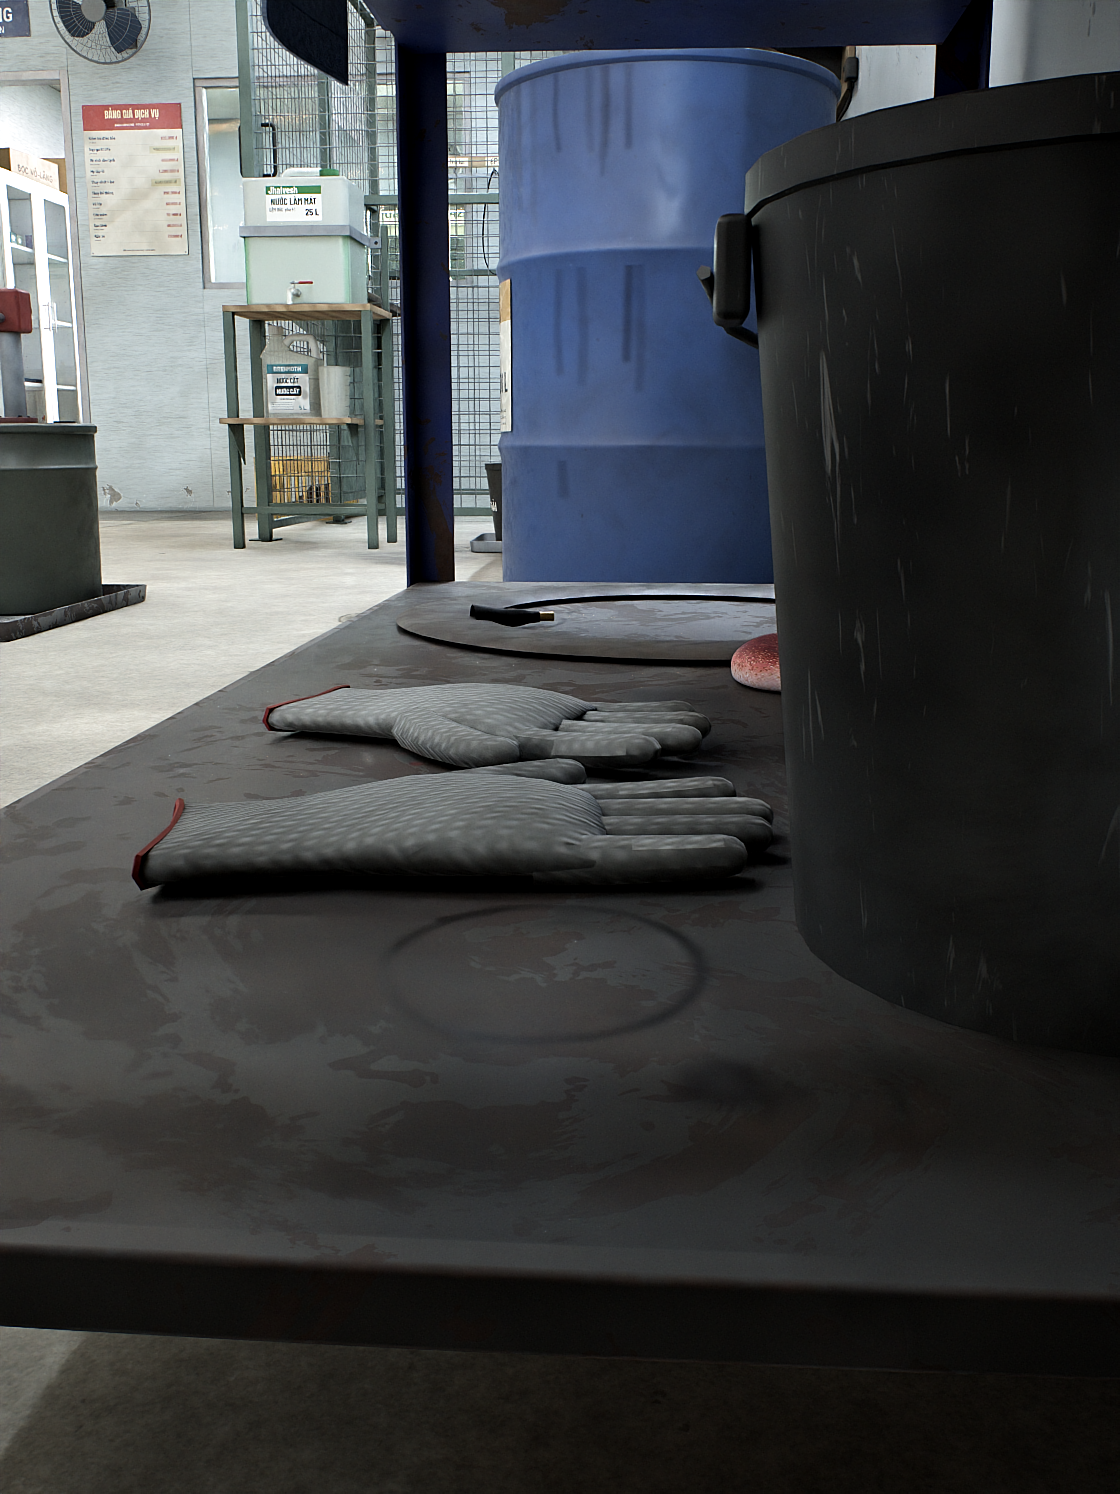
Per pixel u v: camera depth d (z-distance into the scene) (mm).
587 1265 247
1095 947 324
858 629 344
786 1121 299
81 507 2619
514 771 538
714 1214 263
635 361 2093
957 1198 268
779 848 502
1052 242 284
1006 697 317
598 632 1075
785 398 359
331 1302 248
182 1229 257
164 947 402
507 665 915
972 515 310
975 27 1319
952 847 335
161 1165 280
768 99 2041
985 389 301
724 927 420
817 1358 244
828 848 375
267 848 447
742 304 368
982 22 1308
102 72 6277
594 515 2165
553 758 609
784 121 2064
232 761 638
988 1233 256
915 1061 328
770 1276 243
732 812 499
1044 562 303
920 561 323
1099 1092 312
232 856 444
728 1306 243
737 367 2107
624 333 2089
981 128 286
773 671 806
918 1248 252
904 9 1216
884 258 311
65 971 384
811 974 383
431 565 1475
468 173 6113
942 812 335
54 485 2560
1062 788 316
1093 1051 332
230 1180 275
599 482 2150
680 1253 250
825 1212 264
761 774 614
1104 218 279
